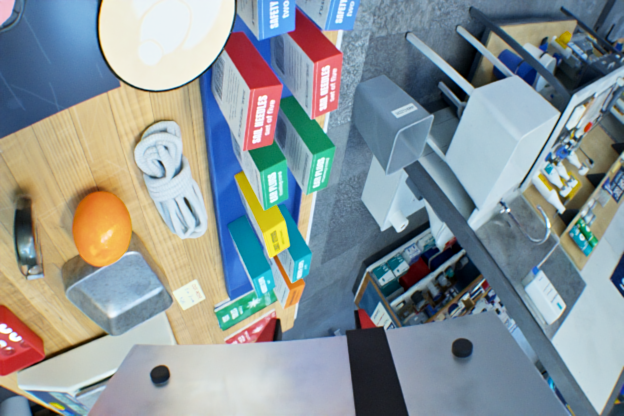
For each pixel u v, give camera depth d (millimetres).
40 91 274
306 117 449
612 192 2141
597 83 1786
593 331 1594
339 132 2193
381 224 2756
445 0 1914
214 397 82
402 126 1779
